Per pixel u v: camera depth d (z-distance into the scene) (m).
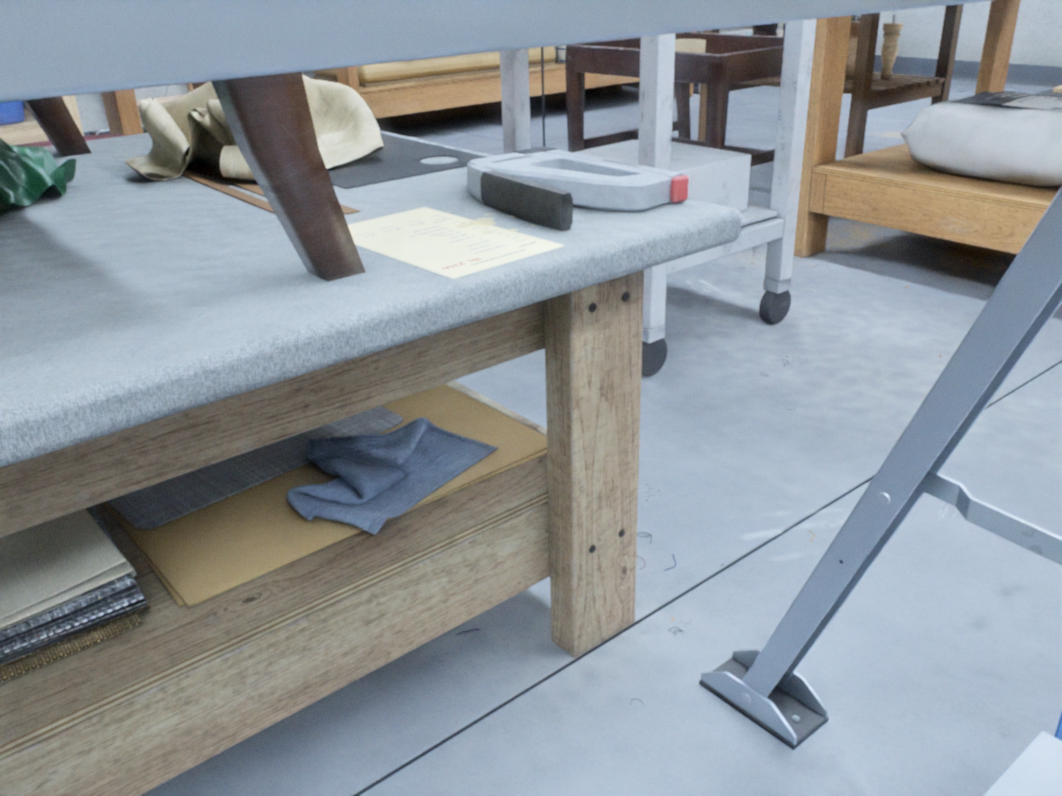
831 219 2.435
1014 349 0.564
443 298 0.613
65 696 0.657
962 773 0.800
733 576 1.059
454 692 0.904
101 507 0.885
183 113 1.009
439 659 0.947
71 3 0.052
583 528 0.881
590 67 2.332
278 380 0.554
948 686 0.894
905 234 2.292
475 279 0.634
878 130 3.589
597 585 0.925
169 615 0.736
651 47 1.333
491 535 0.858
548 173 0.807
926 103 4.166
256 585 0.768
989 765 0.807
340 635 0.777
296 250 0.645
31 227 0.792
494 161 0.861
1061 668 0.912
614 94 4.693
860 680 0.904
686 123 2.740
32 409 0.469
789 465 1.283
